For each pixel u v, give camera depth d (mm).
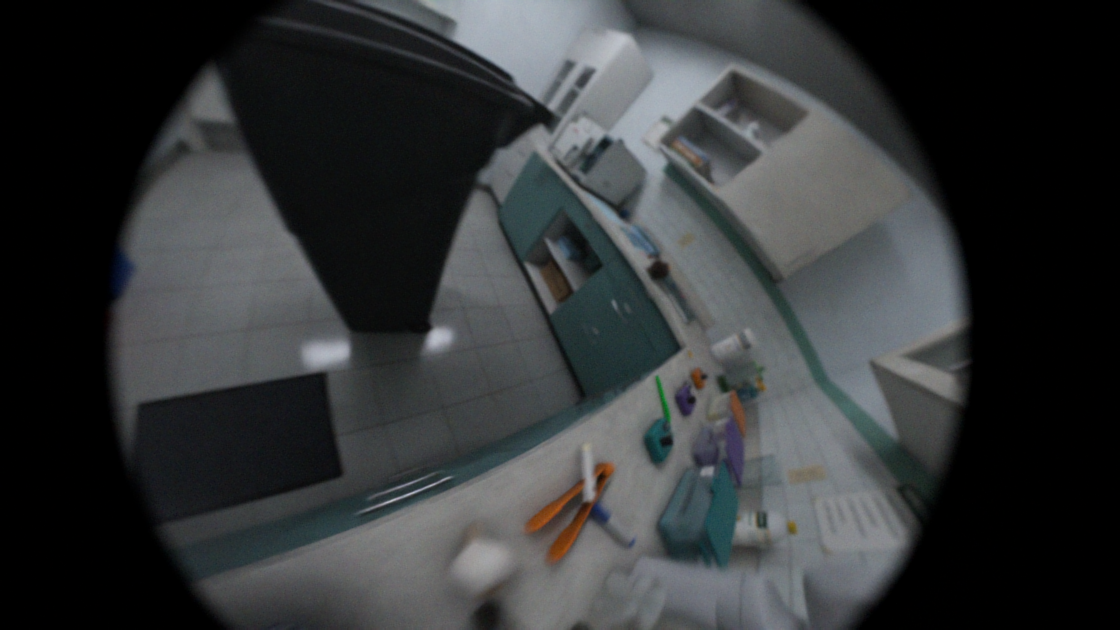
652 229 1499
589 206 1219
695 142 1079
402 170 376
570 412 977
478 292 1556
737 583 147
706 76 859
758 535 305
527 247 1767
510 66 1199
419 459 865
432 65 209
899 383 217
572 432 336
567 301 1527
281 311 749
